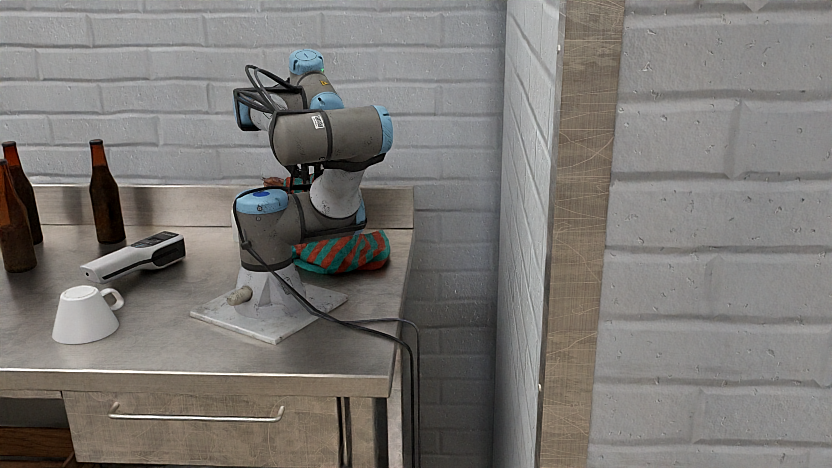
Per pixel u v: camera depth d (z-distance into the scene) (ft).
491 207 5.983
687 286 2.596
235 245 5.523
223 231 5.793
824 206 2.471
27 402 6.866
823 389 2.709
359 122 3.748
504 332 5.239
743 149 2.419
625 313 2.644
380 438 6.809
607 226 2.534
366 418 4.057
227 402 4.051
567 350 2.699
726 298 2.604
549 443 2.842
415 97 5.706
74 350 4.117
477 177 5.902
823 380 2.697
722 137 2.409
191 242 5.586
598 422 2.806
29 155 6.027
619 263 2.579
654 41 2.316
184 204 5.832
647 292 2.611
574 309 2.641
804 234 2.509
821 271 2.552
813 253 2.530
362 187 5.716
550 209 2.628
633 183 2.477
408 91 5.692
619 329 2.667
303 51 4.592
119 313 4.524
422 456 6.855
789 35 2.289
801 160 2.422
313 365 3.951
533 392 3.208
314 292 4.688
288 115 3.674
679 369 2.711
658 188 2.479
